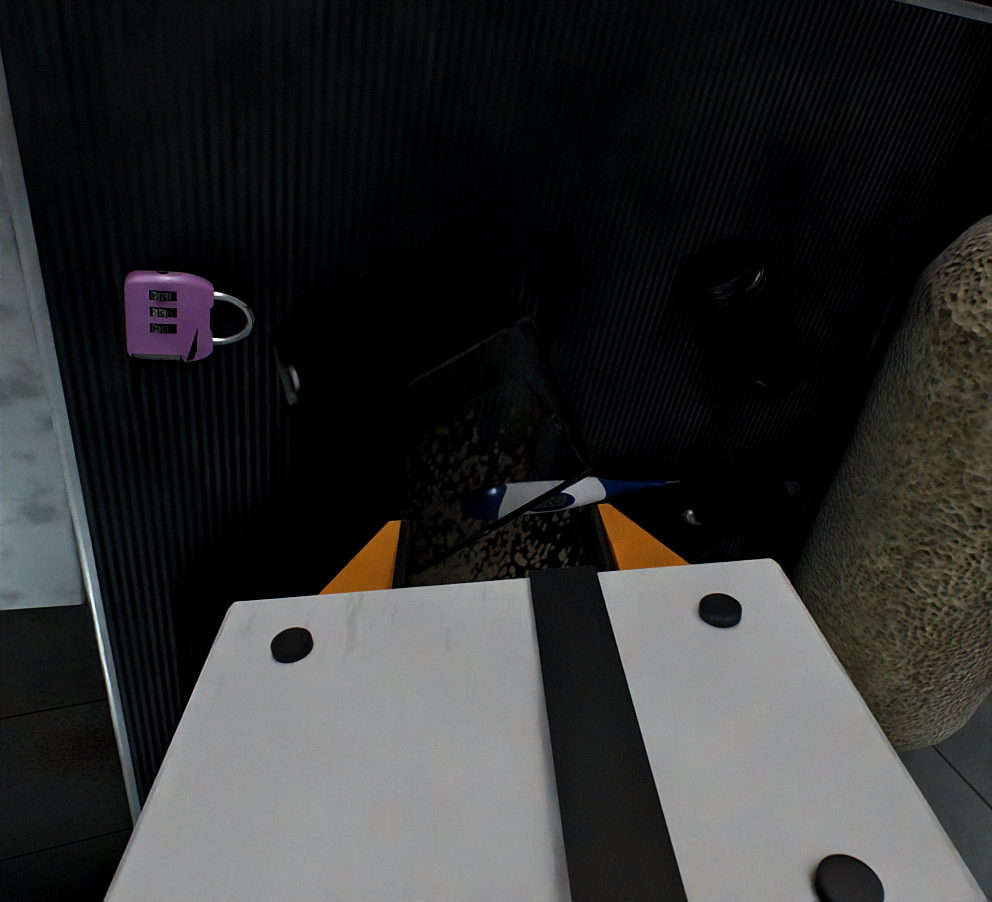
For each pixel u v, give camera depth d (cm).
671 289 33.0
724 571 11.5
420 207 26.6
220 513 31.0
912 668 39.9
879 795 7.9
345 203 25.5
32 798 125.4
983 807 66.2
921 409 34.5
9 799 123.5
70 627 107.7
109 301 24.5
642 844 7.3
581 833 7.4
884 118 31.9
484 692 9.6
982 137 33.8
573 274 30.6
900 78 31.0
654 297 32.9
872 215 34.9
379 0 22.4
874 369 39.8
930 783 70.9
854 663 41.9
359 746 9.0
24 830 129.3
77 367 25.4
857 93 30.6
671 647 10.1
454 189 26.6
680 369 36.1
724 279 33.4
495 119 25.7
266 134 23.3
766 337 32.4
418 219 26.8
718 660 9.8
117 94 21.3
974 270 32.1
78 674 113.4
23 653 107.3
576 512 39.4
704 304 31.6
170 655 34.6
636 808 7.6
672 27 26.2
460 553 37.9
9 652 106.3
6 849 130.4
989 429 32.2
